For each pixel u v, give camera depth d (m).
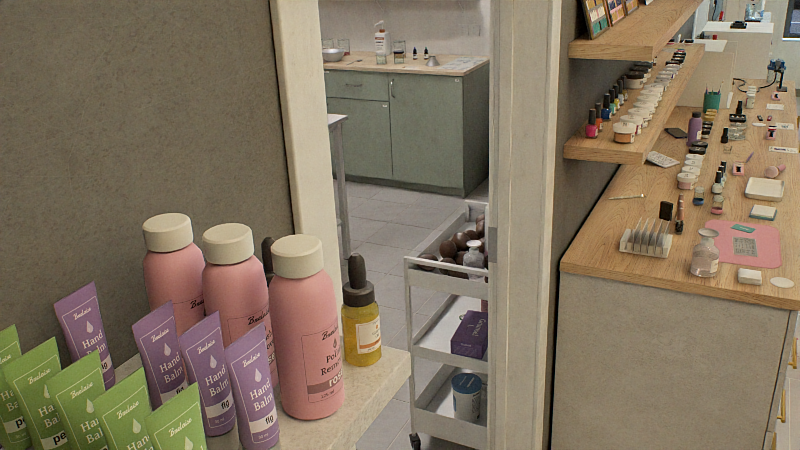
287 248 0.460
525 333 1.866
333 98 5.170
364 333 0.542
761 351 1.782
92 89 0.513
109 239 0.546
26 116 0.469
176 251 0.511
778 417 2.040
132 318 0.579
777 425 2.676
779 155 2.666
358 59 5.243
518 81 1.621
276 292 0.464
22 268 0.482
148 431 0.356
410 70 4.793
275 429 0.444
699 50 2.986
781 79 3.603
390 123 5.039
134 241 0.569
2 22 0.444
